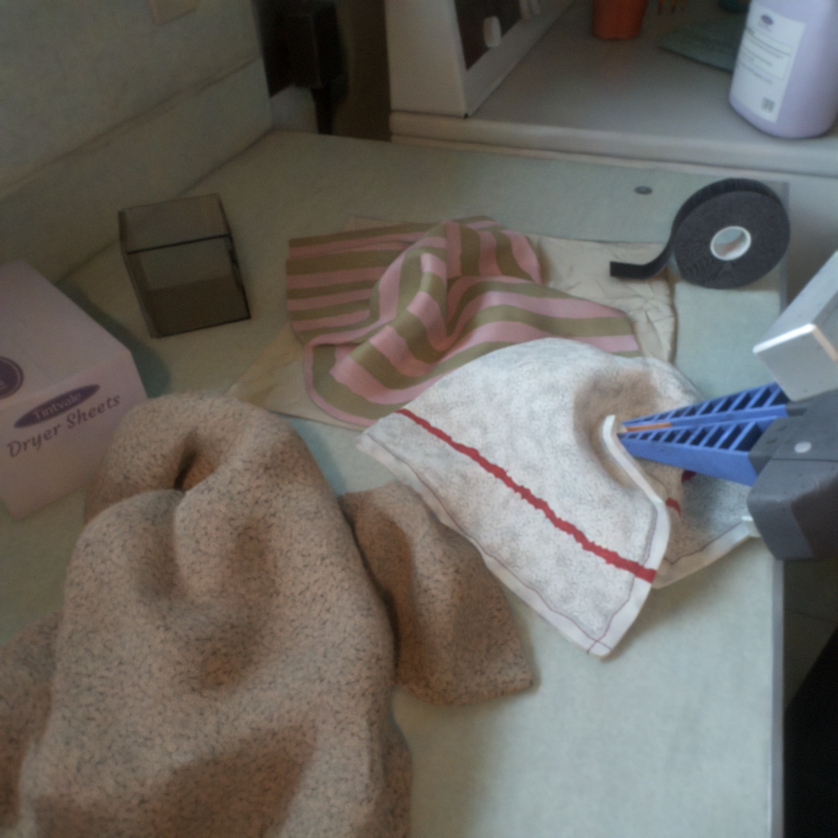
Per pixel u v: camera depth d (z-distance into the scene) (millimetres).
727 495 414
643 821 298
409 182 779
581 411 400
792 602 1425
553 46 1137
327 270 631
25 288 491
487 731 328
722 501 412
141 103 718
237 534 322
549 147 896
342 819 275
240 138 850
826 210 831
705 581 384
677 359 528
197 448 368
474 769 316
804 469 264
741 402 350
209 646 299
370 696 292
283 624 322
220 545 318
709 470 336
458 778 313
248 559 322
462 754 321
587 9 1298
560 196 739
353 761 283
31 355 432
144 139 706
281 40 893
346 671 295
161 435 367
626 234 673
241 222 722
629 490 392
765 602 373
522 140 902
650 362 482
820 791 784
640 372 417
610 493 374
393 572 368
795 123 804
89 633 308
